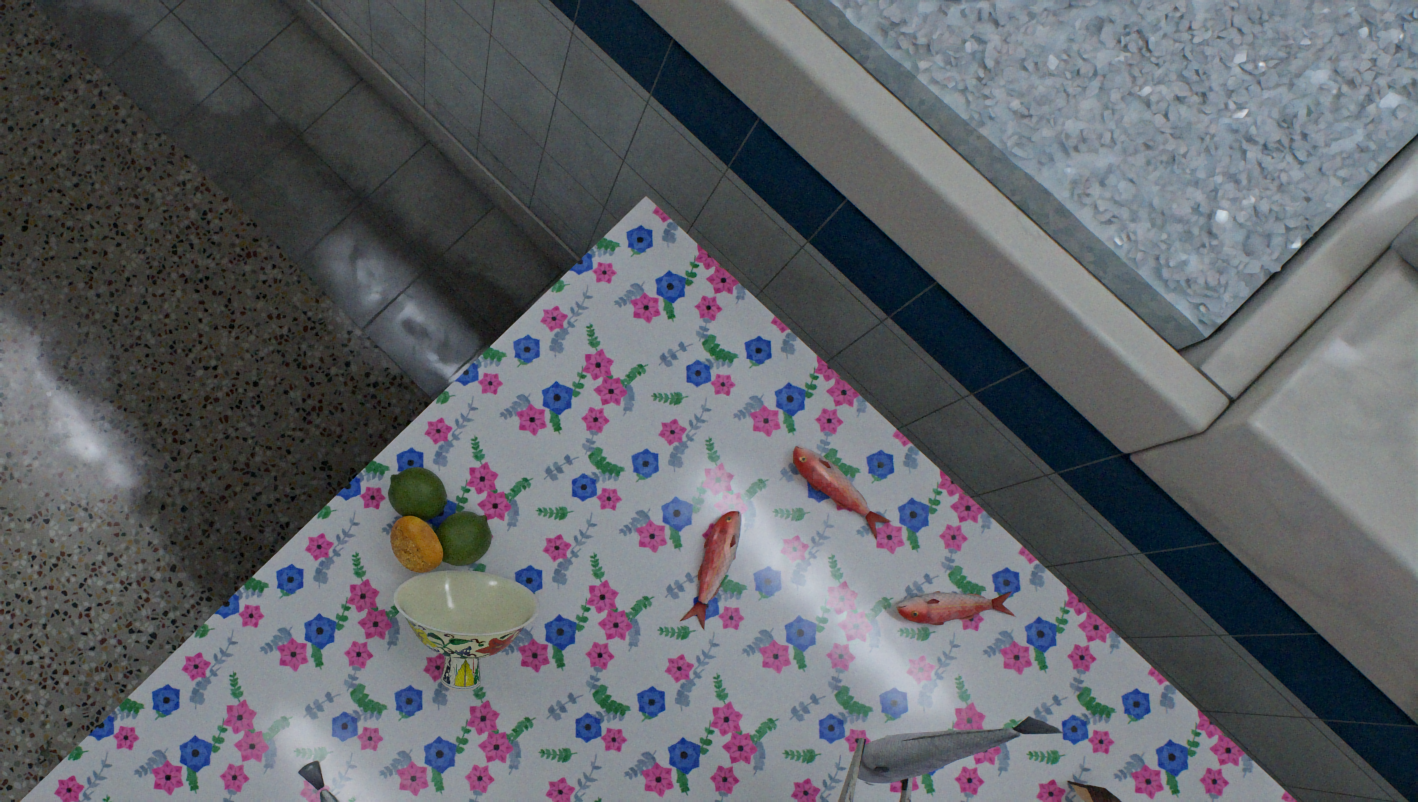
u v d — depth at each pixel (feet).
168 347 6.113
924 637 3.600
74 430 6.043
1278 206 3.223
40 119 6.303
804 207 3.924
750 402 3.709
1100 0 3.305
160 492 5.996
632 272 3.773
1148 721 3.565
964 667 3.586
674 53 3.835
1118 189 3.253
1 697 5.834
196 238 6.205
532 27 4.465
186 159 6.273
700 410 3.705
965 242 3.277
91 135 6.290
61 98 6.322
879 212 3.486
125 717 3.548
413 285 6.166
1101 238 3.292
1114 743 3.554
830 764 3.540
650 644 3.591
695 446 3.687
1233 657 3.968
